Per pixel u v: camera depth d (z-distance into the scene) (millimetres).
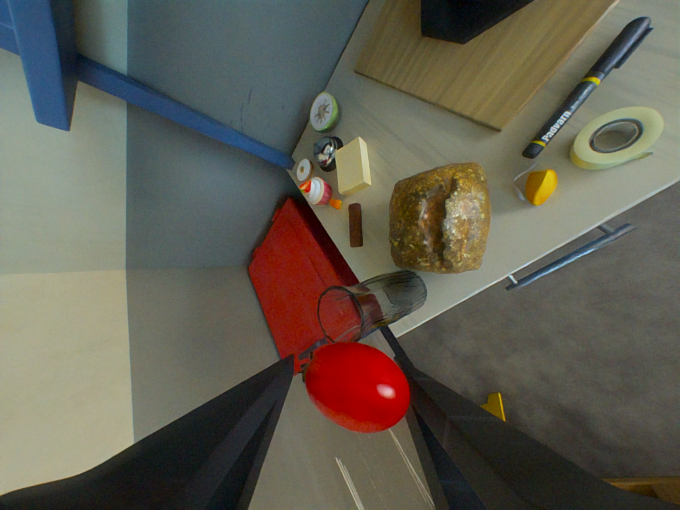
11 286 464
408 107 351
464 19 278
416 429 65
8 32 235
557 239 235
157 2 292
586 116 219
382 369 62
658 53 189
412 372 73
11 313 439
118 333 521
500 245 270
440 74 307
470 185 239
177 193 519
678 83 183
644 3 194
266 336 762
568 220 229
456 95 294
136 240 564
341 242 461
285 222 644
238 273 871
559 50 225
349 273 578
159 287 649
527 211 252
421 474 780
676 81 184
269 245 724
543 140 230
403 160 359
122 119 367
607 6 203
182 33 325
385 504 638
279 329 680
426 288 336
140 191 473
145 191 478
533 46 239
